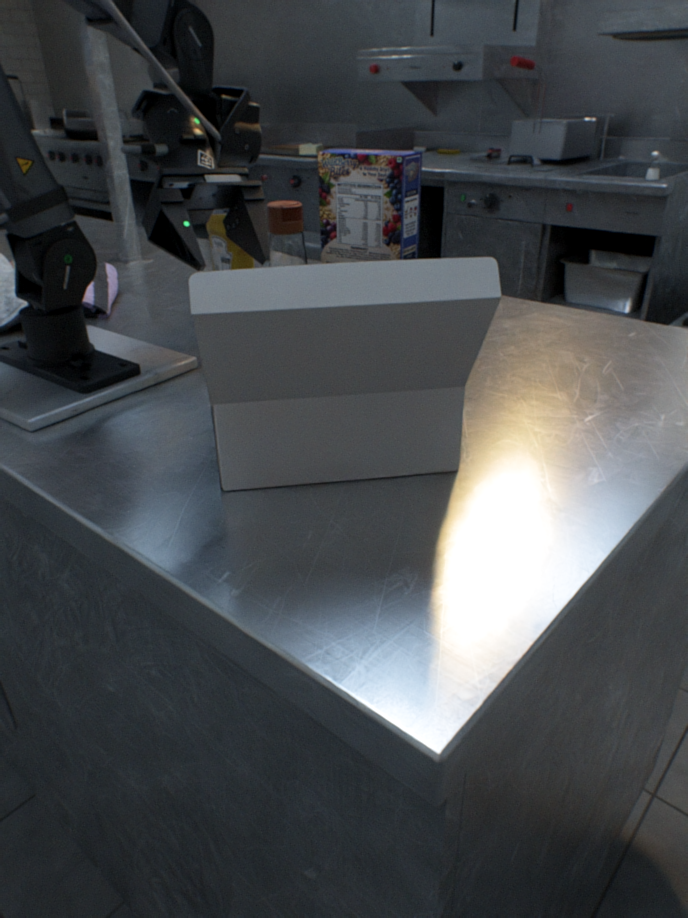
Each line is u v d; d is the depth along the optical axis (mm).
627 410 675
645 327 897
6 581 766
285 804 498
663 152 2611
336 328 450
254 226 745
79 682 728
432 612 422
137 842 820
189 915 788
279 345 459
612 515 513
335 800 444
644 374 756
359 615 420
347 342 465
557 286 2608
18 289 741
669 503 559
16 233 685
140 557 477
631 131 2734
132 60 4499
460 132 3201
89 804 912
